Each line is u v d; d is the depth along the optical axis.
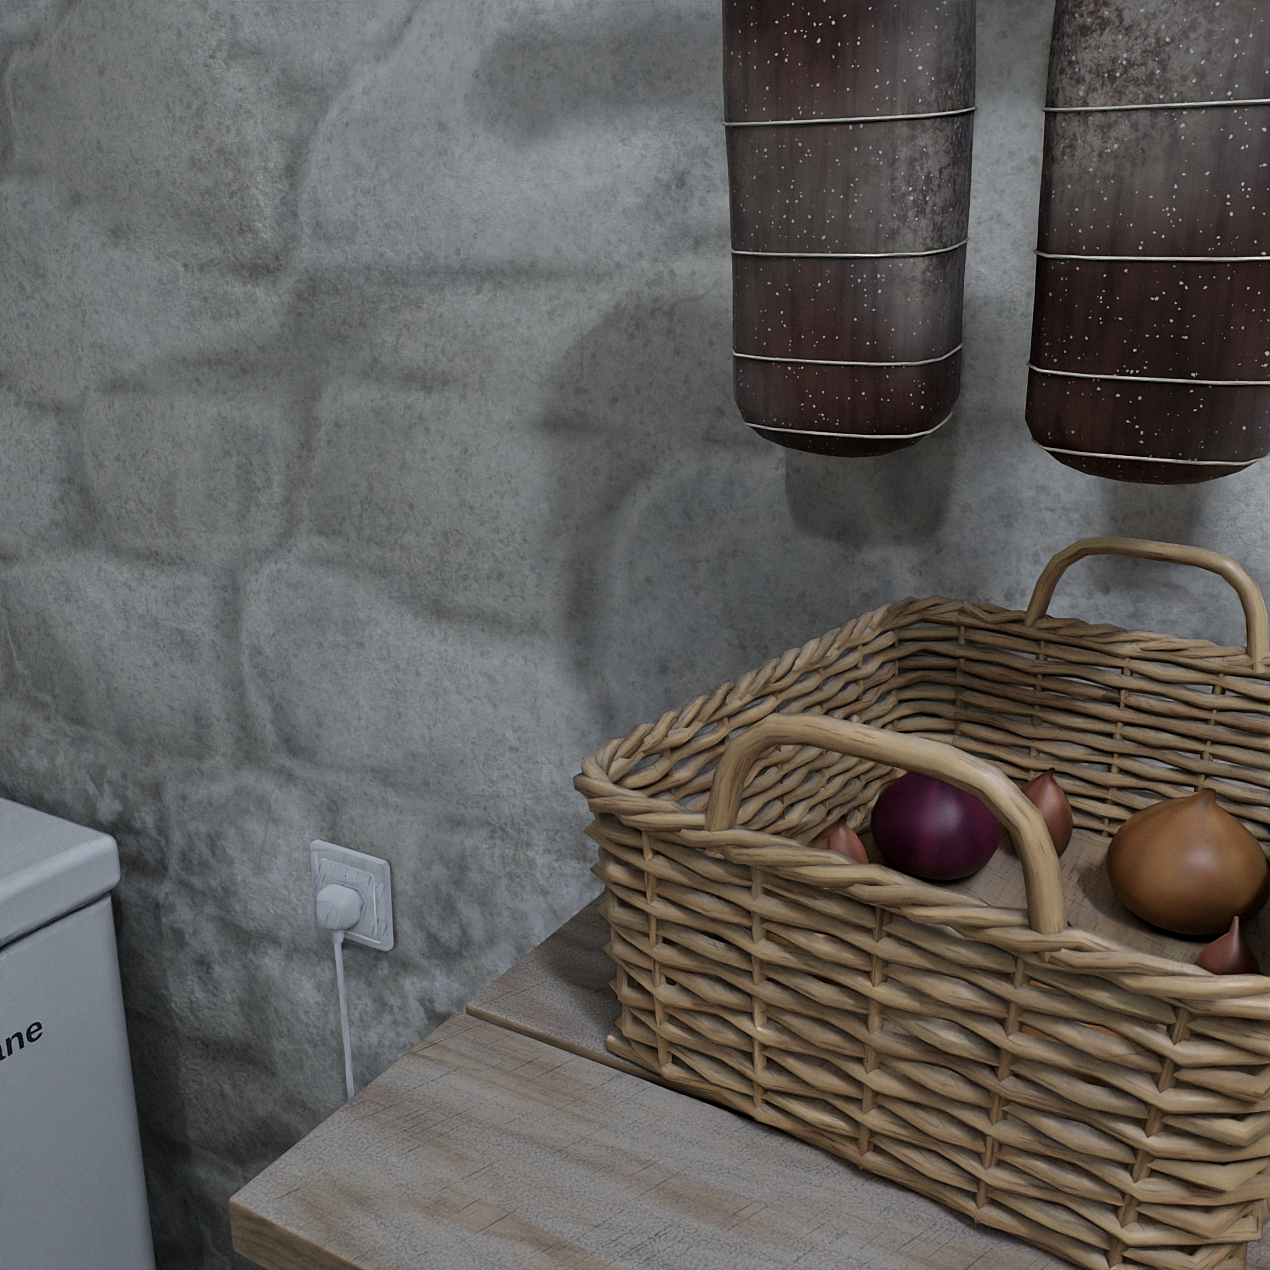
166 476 1.091
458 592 0.963
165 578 1.131
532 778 0.973
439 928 1.064
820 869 0.375
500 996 0.512
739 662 0.852
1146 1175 0.349
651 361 0.828
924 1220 0.395
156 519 1.113
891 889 0.363
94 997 1.135
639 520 0.866
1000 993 0.354
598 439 0.870
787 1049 0.415
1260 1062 0.325
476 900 1.033
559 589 0.920
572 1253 0.380
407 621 1.000
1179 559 0.596
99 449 1.127
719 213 0.784
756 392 0.541
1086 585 0.726
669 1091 0.455
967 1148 0.384
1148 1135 0.342
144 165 1.009
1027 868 0.336
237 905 1.192
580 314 0.845
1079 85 0.434
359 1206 0.397
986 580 0.761
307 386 0.996
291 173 0.949
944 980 0.368
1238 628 0.689
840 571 0.799
